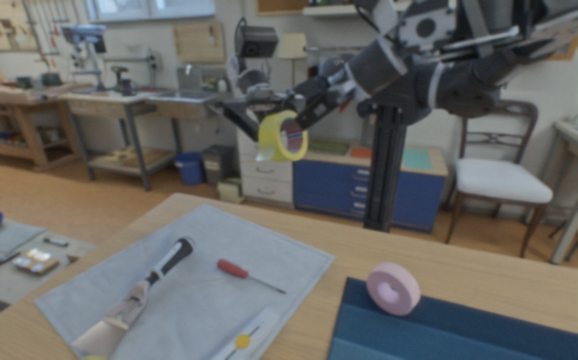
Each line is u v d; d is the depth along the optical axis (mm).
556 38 380
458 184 1770
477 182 1712
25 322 420
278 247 560
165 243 578
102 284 482
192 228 622
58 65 3236
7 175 3093
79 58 3056
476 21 325
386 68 347
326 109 400
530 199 1633
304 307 435
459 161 2014
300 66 2295
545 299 440
